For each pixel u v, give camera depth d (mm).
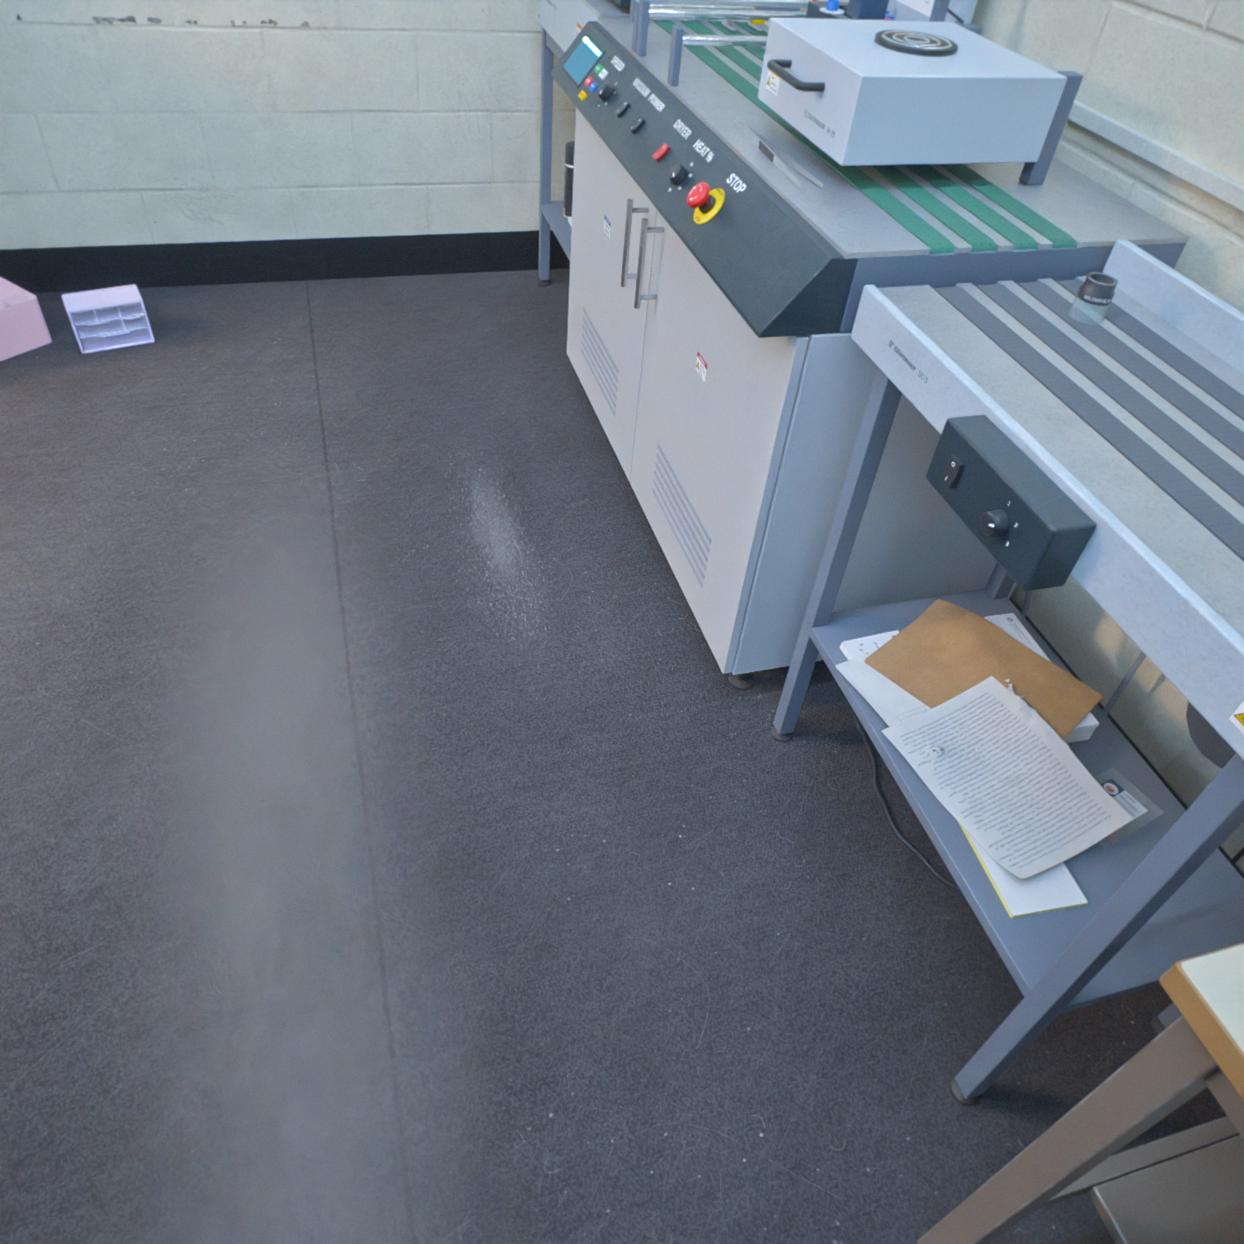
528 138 2846
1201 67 1332
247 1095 1236
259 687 1740
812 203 1311
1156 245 1325
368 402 2468
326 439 2331
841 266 1206
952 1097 1305
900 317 1149
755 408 1432
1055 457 954
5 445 2212
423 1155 1201
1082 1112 820
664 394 1831
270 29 2478
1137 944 1163
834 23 1462
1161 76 1395
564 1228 1156
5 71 2384
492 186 2914
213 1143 1193
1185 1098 736
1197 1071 688
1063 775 1316
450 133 2775
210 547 2009
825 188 1360
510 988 1367
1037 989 1096
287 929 1406
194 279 2852
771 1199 1196
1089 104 1530
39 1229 1113
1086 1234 1195
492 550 2074
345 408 2439
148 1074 1245
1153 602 833
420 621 1897
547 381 2617
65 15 2340
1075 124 1564
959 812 1279
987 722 1377
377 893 1459
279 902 1436
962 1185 1225
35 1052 1254
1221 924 1193
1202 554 853
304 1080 1255
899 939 1472
